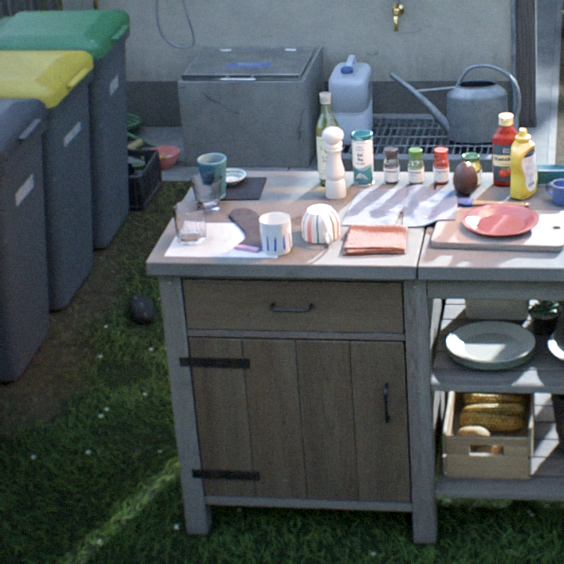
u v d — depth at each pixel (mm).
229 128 6737
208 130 6752
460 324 4320
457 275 3850
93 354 5278
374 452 4111
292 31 7070
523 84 7037
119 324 5478
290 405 4086
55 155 5322
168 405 4942
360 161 4315
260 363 4048
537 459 4261
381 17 6996
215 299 3991
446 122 6792
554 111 7324
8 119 4923
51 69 5378
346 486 4162
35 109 5046
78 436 4785
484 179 4359
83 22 5898
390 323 3959
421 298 3919
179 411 4131
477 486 4151
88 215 5751
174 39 7150
